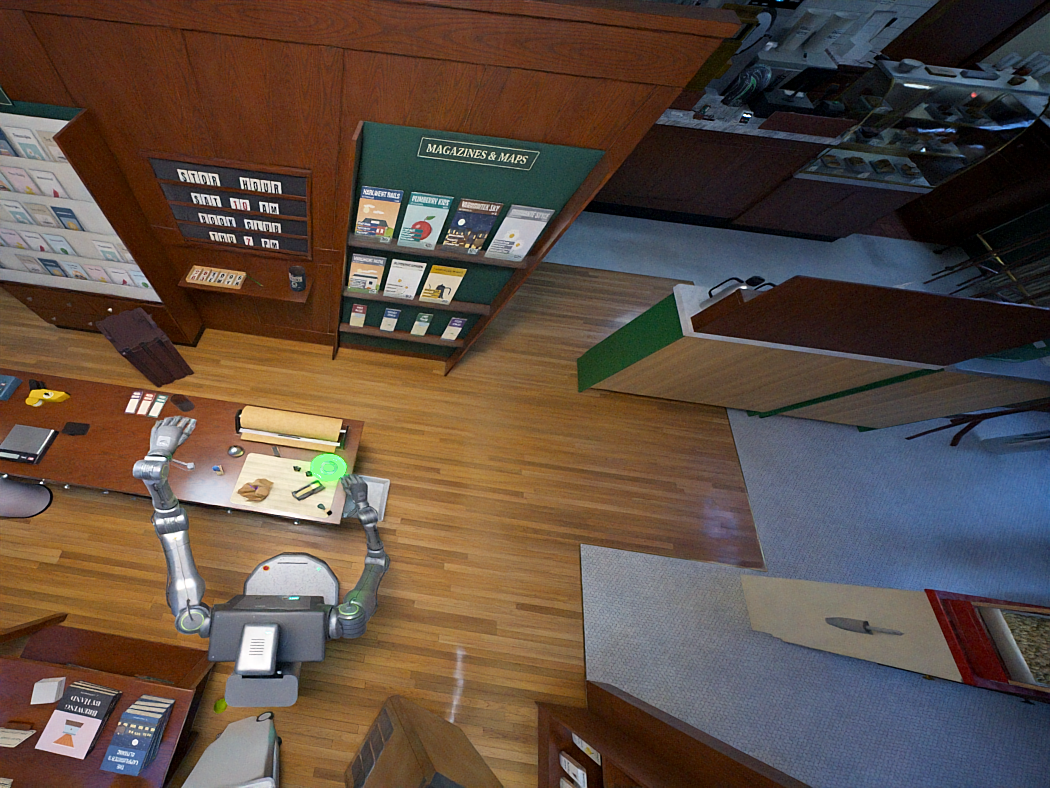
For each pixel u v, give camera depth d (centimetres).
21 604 208.2
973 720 201.2
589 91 116.8
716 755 136.0
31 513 225.1
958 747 195.6
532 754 187.7
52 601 209.5
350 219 167.2
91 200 181.6
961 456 273.6
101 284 224.1
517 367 294.0
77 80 136.2
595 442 267.2
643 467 259.9
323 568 198.9
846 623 177.5
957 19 352.1
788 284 159.8
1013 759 194.2
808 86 288.8
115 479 150.0
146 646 186.7
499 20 103.9
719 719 197.0
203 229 194.8
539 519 240.8
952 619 152.2
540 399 281.6
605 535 237.9
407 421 268.9
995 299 350.4
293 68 122.7
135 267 209.1
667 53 105.2
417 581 221.5
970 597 156.6
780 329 186.4
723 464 263.4
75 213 186.4
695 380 245.3
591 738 162.0
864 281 354.5
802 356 205.8
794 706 200.9
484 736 190.0
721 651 211.2
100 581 214.9
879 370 207.4
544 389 285.7
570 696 199.0
